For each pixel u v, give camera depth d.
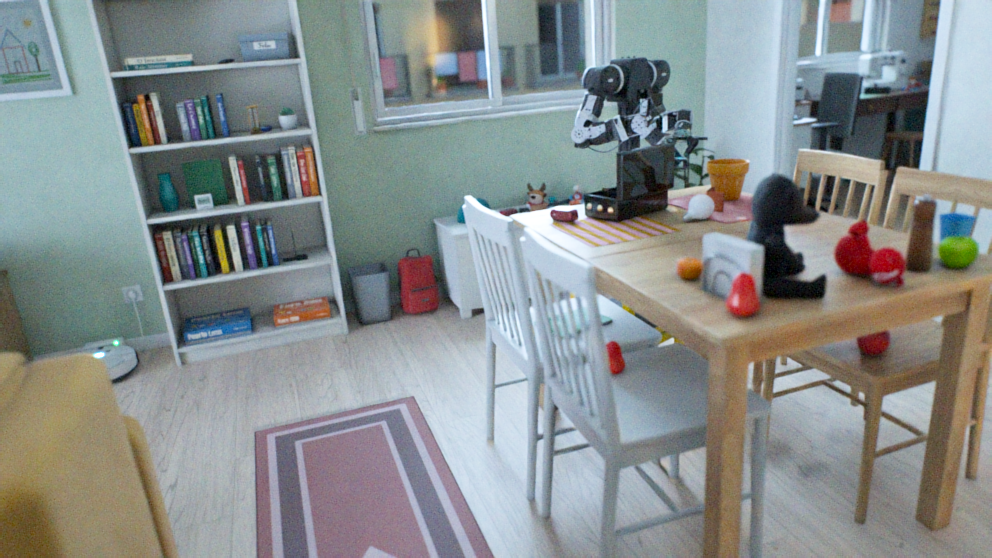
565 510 2.027
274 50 3.007
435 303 3.603
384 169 3.583
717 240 1.509
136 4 2.980
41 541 0.950
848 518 1.906
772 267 1.495
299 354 3.247
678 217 2.213
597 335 1.431
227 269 3.208
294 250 3.509
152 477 1.554
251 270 3.231
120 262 3.291
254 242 3.432
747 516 1.944
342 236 3.611
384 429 2.530
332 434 2.524
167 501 2.213
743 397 1.459
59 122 3.045
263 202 3.178
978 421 1.950
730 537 1.571
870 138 6.118
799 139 4.252
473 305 3.503
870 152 6.164
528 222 2.293
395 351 3.199
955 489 1.807
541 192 3.539
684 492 2.066
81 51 2.997
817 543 1.823
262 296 3.522
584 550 1.862
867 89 5.373
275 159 3.353
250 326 3.297
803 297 1.479
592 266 1.394
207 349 3.248
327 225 3.249
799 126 4.224
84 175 3.136
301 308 3.430
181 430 2.643
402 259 3.559
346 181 3.536
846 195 5.407
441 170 3.686
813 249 1.801
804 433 2.316
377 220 3.648
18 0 2.861
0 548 0.922
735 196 2.356
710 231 2.032
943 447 1.756
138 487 1.432
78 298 3.276
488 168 3.771
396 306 3.768
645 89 2.606
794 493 2.024
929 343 1.885
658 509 2.000
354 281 3.443
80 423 1.161
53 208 3.133
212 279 3.151
